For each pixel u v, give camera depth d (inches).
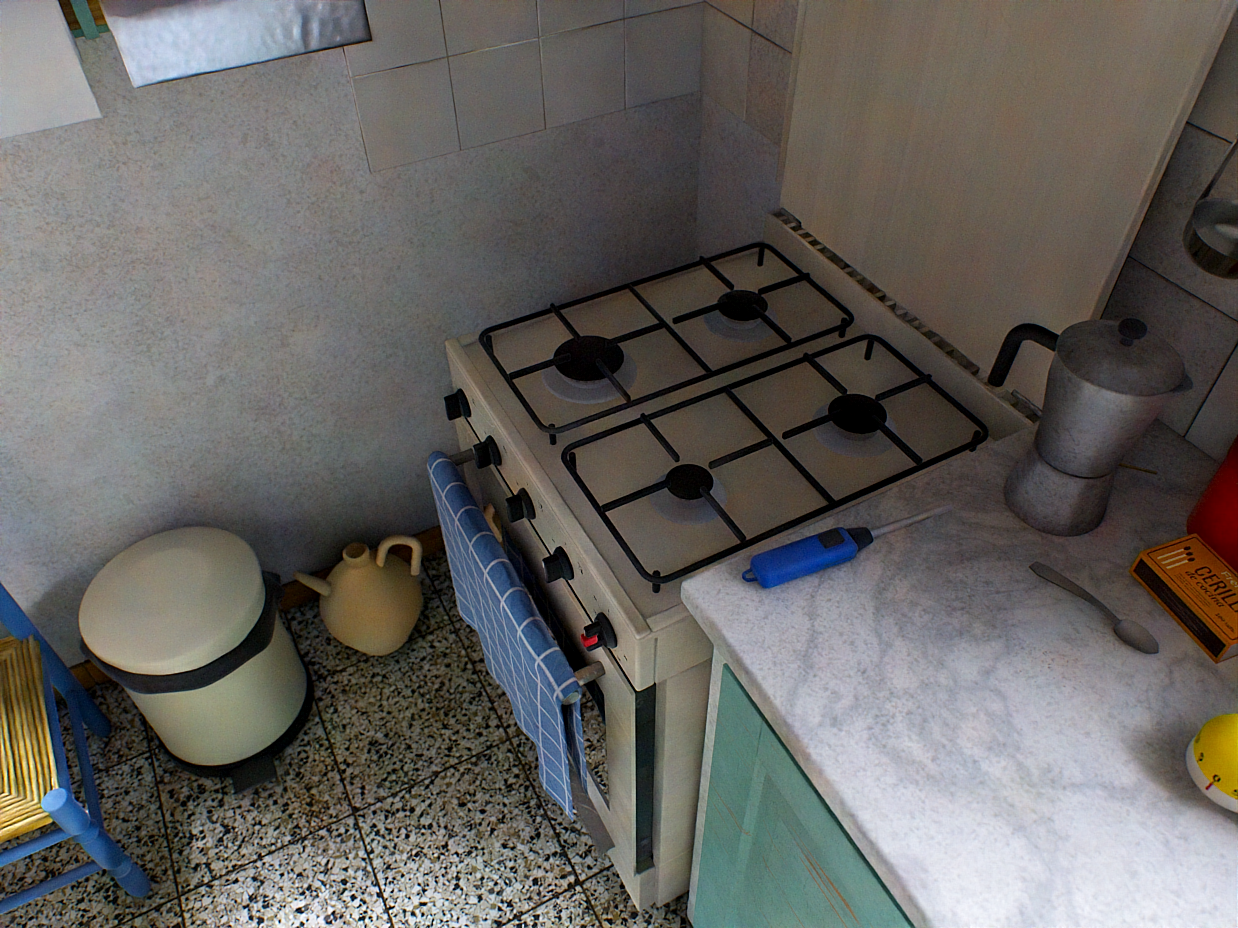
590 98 62.98
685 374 50.21
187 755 67.85
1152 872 28.30
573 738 49.47
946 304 47.44
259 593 63.20
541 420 47.77
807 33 49.97
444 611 79.58
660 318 51.52
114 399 60.50
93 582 63.13
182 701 62.43
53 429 59.81
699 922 55.79
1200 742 29.77
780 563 35.64
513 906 62.63
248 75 52.17
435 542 83.27
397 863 64.71
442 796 68.07
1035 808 29.73
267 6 46.15
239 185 55.74
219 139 53.56
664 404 48.53
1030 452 37.41
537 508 45.81
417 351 69.65
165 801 68.00
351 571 70.86
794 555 35.91
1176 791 30.08
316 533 76.35
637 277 75.41
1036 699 32.45
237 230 57.39
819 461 45.51
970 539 37.52
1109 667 33.32
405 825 66.58
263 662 65.38
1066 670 33.25
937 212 45.87
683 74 65.28
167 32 44.80
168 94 50.85
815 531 37.90
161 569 62.58
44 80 42.98
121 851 59.80
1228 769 28.76
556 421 47.71
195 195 54.88
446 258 65.76
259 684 65.72
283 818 67.04
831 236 53.95
